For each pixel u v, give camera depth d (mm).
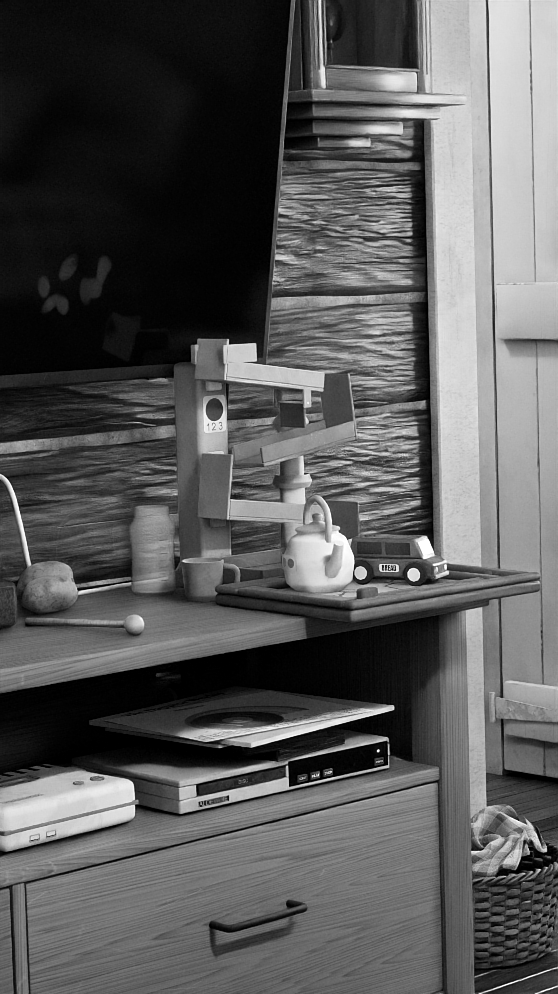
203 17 3275
